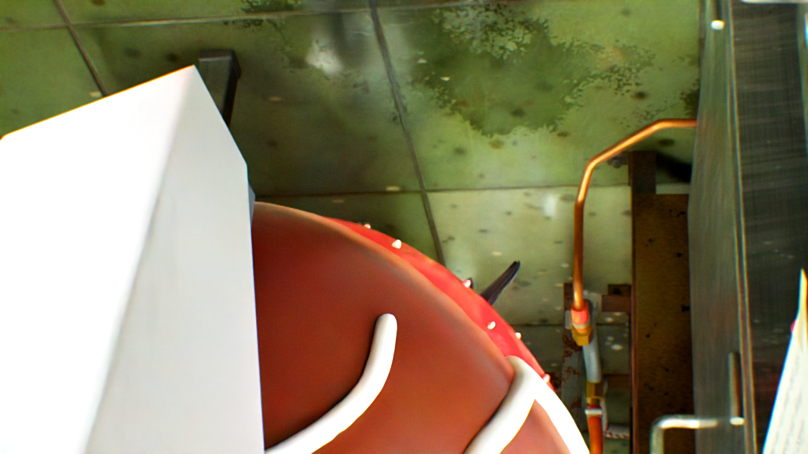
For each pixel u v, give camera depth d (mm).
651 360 1442
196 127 70
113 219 57
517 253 1763
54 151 71
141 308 50
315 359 76
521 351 89
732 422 913
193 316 56
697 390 1287
